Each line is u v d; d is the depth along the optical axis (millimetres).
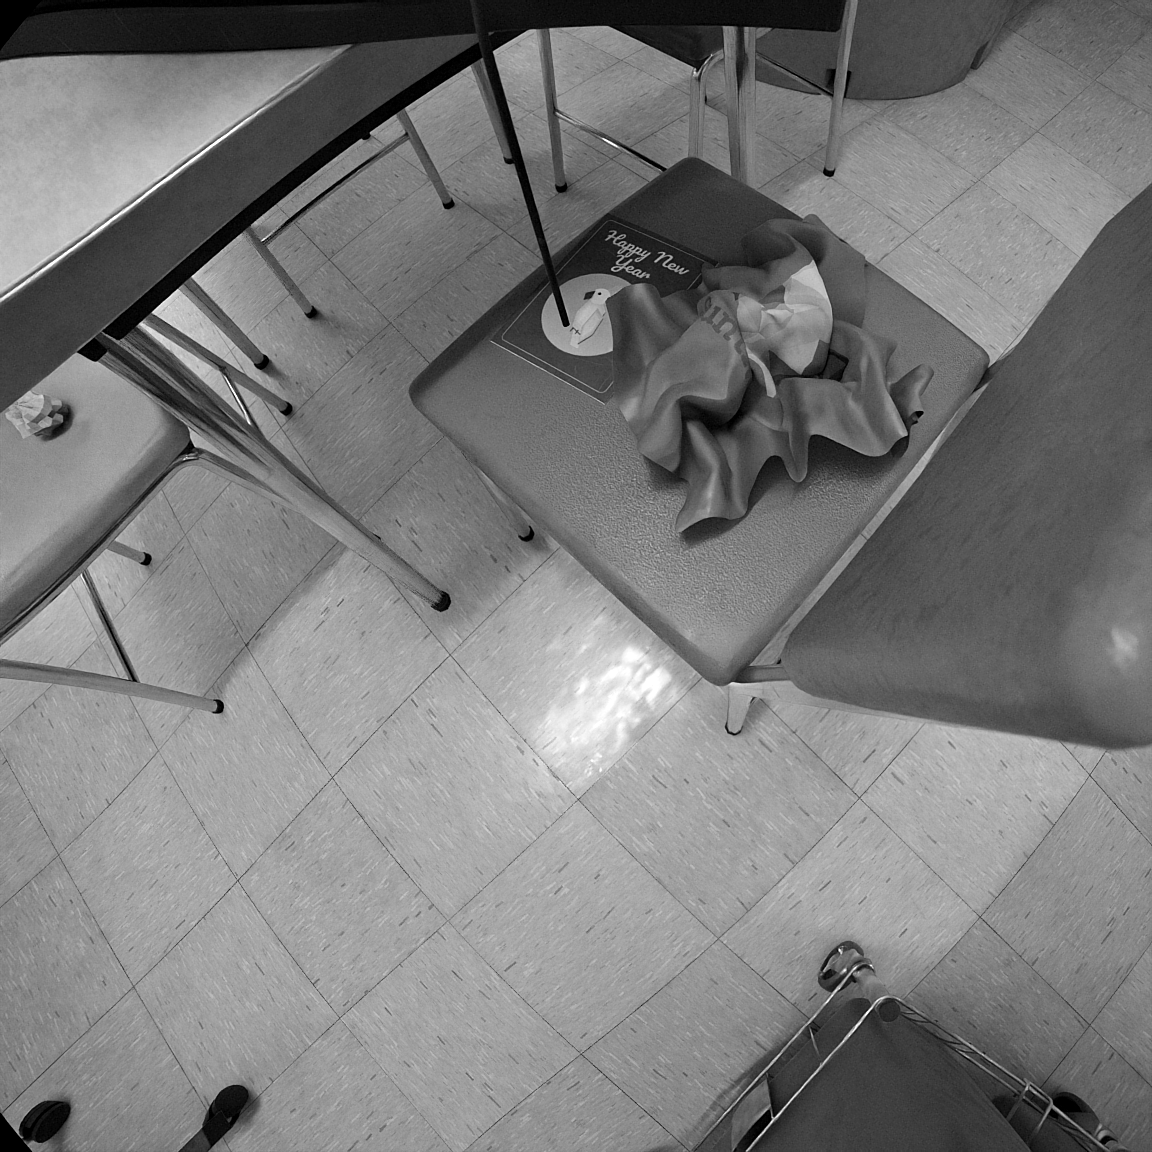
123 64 231
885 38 1009
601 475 454
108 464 480
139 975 796
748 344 416
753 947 800
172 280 296
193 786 867
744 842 836
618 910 819
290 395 1023
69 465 482
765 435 409
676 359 417
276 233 875
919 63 1071
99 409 495
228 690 903
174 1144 741
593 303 486
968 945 783
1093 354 146
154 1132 745
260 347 1055
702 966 796
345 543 635
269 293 1087
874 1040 554
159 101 225
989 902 797
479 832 848
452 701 891
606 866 834
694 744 869
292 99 228
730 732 849
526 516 950
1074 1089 722
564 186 1090
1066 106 1154
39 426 472
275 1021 778
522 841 844
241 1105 729
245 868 835
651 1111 743
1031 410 167
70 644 931
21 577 463
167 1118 749
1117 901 782
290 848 843
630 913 817
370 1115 744
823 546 437
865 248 1051
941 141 1125
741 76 521
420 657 907
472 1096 751
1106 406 113
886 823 833
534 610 918
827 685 196
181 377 345
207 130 219
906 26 986
